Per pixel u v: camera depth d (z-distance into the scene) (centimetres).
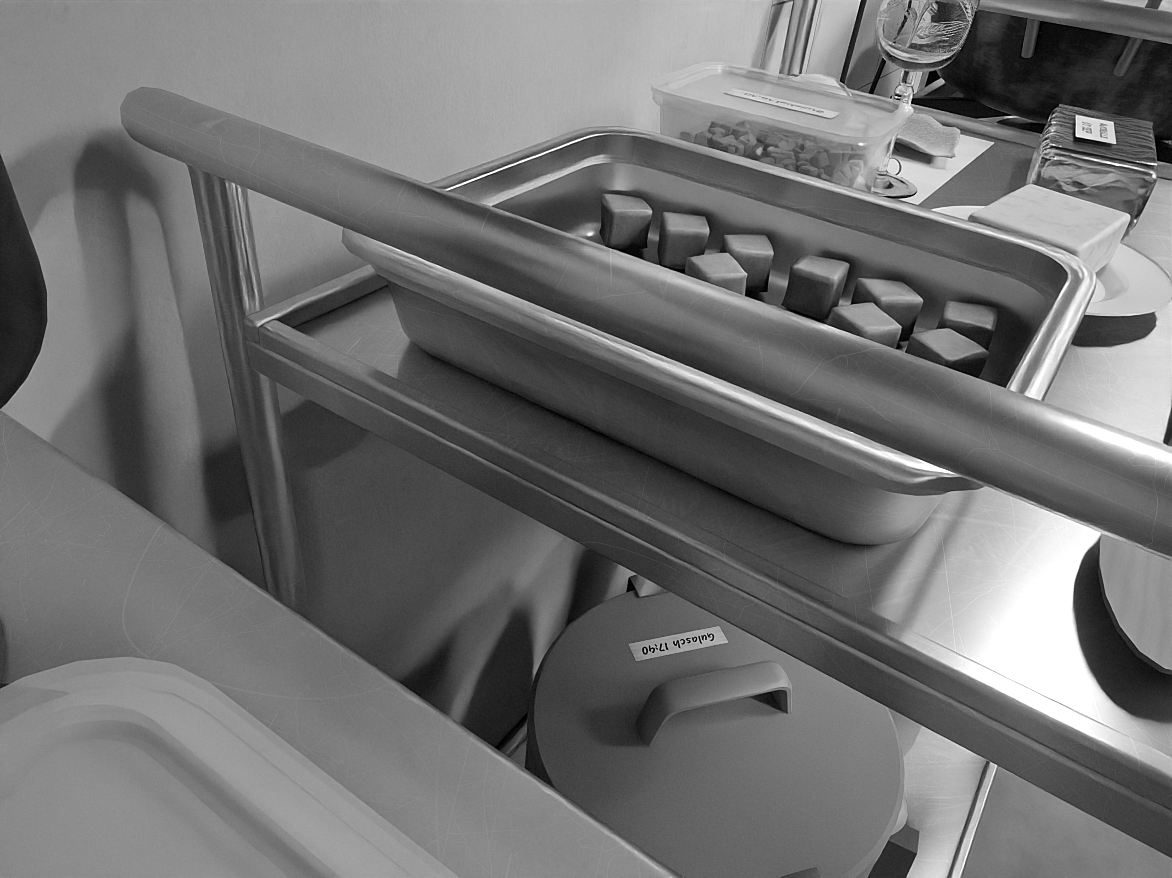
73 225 40.7
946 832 97.1
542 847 21.7
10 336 24.7
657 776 64.3
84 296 42.5
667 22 77.4
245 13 43.7
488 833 21.9
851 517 34.3
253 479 51.9
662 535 34.7
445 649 88.9
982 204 71.8
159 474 50.4
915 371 22.5
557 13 64.2
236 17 43.4
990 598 34.5
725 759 65.9
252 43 44.7
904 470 30.1
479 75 59.8
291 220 51.2
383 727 24.1
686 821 61.6
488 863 21.3
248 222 43.5
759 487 36.3
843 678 32.6
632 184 59.5
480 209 28.7
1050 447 20.8
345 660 25.9
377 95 52.9
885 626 31.2
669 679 71.6
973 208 65.6
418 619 81.9
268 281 51.5
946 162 80.0
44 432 43.5
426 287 41.1
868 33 123.4
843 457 31.0
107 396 45.7
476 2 56.8
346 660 25.9
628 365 34.7
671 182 58.1
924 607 33.8
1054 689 31.0
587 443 40.6
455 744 23.9
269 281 51.6
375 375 41.7
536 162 53.5
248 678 25.1
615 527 36.2
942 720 30.9
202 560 28.6
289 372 44.7
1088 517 20.9
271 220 50.0
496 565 91.1
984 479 22.0
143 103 35.6
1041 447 20.9
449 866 21.2
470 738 24.1
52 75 37.5
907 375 22.4
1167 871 113.7
